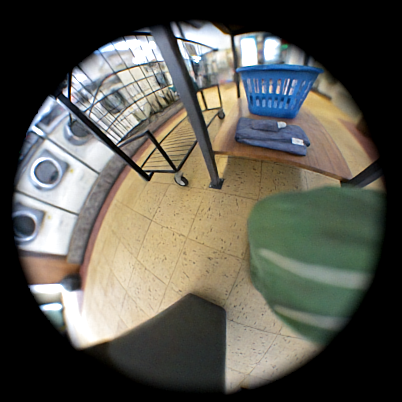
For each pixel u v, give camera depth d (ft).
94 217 3.201
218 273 1.256
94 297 1.732
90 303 1.682
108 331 1.119
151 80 3.105
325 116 1.540
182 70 0.344
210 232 1.541
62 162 1.661
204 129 0.863
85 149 2.350
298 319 0.189
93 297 1.745
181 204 1.932
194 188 1.984
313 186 1.175
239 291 1.059
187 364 0.213
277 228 0.418
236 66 1.229
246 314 0.876
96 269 2.151
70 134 1.522
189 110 0.666
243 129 1.049
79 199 2.652
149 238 1.873
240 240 1.347
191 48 0.538
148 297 1.367
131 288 1.535
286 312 0.250
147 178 1.836
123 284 1.628
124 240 2.114
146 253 1.759
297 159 0.778
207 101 5.096
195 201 1.855
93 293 1.810
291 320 0.216
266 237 0.478
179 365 0.198
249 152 1.021
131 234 2.099
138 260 1.754
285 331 0.556
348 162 0.900
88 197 2.899
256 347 0.570
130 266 1.759
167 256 1.601
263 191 1.500
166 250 1.653
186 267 1.430
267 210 0.520
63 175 1.858
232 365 0.489
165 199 2.132
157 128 4.893
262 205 0.586
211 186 1.856
